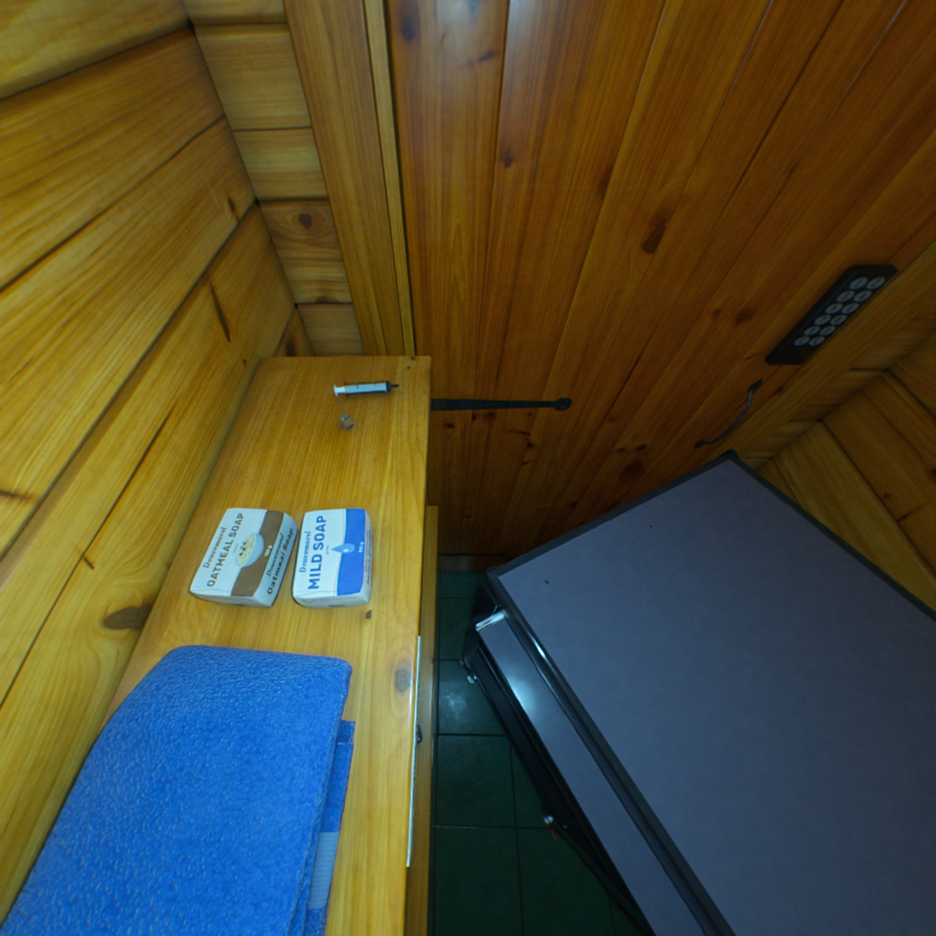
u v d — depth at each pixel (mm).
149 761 195
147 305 289
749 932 322
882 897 331
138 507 282
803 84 350
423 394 417
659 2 310
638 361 631
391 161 404
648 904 396
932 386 595
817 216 442
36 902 165
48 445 218
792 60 337
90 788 190
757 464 916
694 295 529
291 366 449
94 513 247
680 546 519
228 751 196
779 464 869
